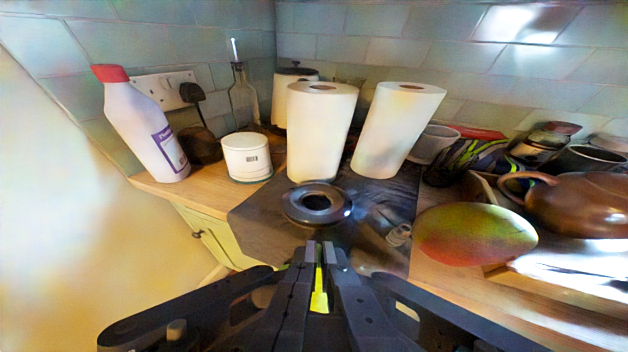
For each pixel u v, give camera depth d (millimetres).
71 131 331
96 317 516
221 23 467
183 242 684
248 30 541
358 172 478
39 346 428
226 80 546
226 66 527
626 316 236
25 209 323
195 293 76
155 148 352
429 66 547
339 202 344
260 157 393
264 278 90
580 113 502
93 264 453
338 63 627
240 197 396
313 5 547
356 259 294
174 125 472
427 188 447
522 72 488
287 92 307
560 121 493
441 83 564
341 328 63
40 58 270
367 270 293
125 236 491
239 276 90
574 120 515
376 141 397
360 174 476
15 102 272
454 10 458
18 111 277
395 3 486
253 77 630
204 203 378
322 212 323
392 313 89
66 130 325
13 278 346
